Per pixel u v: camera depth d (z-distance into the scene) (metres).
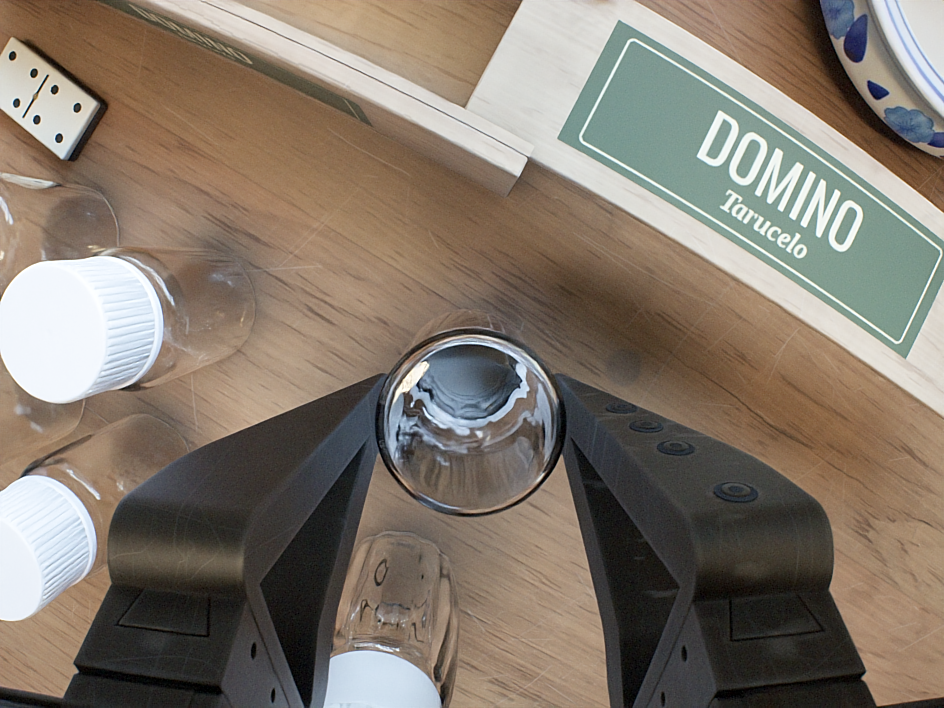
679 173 0.152
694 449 0.093
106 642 0.064
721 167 0.151
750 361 0.206
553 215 0.200
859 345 0.158
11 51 0.184
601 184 0.153
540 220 0.200
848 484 0.212
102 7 0.190
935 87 0.147
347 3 0.184
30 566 0.127
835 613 0.066
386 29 0.186
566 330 0.205
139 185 0.200
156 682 0.062
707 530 0.071
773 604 0.069
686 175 0.152
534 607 0.220
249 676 0.070
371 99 0.147
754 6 0.187
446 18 0.185
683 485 0.081
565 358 0.206
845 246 0.154
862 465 0.211
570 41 0.148
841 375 0.206
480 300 0.204
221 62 0.193
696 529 0.071
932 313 0.156
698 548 0.069
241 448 0.094
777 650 0.063
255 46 0.146
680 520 0.074
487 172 0.165
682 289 0.202
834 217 0.153
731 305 0.203
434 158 0.189
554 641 0.222
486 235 0.201
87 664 0.062
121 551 0.071
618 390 0.208
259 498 0.078
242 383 0.209
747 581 0.069
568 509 0.214
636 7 0.146
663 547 0.079
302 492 0.090
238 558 0.070
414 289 0.204
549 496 0.214
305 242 0.202
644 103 0.149
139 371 0.140
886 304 0.156
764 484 0.079
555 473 0.212
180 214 0.201
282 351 0.208
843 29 0.164
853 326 0.157
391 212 0.200
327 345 0.207
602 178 0.153
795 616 0.067
